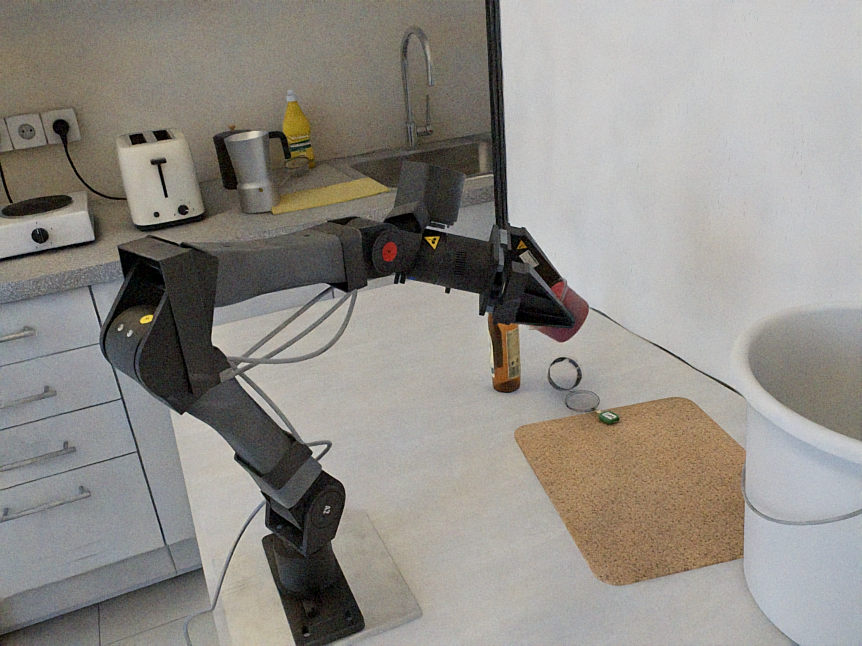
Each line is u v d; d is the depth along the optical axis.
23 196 1.955
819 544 0.643
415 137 2.237
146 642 1.754
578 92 1.359
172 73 1.994
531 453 1.052
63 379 1.591
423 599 0.824
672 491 0.949
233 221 1.703
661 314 1.296
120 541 1.782
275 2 2.033
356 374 1.322
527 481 1.001
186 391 0.636
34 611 1.828
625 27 1.200
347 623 0.777
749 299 1.093
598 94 1.310
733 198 1.074
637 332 1.366
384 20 2.169
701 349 1.214
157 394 0.620
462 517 0.945
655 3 1.120
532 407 1.171
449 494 0.990
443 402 1.208
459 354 1.359
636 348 1.320
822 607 0.670
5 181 1.926
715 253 1.132
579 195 1.436
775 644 0.729
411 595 0.819
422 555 0.888
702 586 0.806
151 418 1.703
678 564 0.833
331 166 2.152
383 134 2.292
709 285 1.161
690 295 1.211
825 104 0.899
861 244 0.894
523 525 0.921
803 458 0.622
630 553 0.856
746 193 1.050
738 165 1.050
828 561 0.643
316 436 1.148
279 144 2.176
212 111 2.069
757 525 0.721
